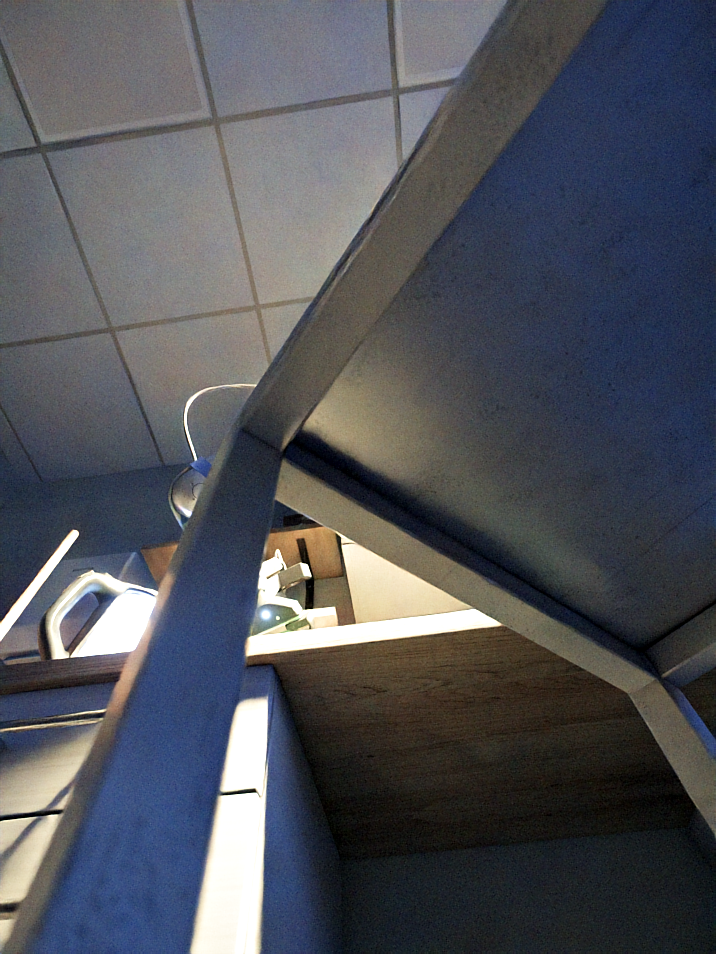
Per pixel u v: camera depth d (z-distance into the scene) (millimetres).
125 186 1720
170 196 1740
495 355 265
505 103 185
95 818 95
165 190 1730
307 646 546
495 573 329
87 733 504
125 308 1935
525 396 279
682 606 375
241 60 1553
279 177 1721
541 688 595
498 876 796
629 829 807
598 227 234
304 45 1539
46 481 2337
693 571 356
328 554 1430
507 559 343
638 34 198
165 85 1572
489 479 307
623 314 256
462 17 1512
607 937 719
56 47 1518
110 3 1470
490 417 285
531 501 318
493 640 545
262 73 1571
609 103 209
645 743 670
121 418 2180
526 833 802
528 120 211
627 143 217
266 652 547
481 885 789
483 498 315
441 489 310
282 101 1610
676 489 317
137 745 110
